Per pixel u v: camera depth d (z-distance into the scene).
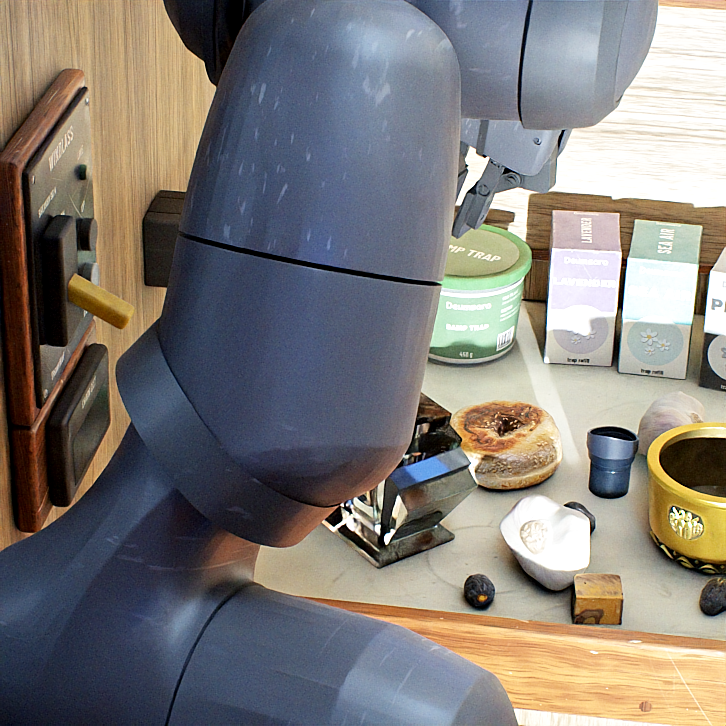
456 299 1.738
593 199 1.831
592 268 1.737
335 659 0.855
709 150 1.793
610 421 1.704
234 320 0.843
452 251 1.772
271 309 0.838
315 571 1.518
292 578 1.510
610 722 1.461
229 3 0.918
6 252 1.120
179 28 0.947
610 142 1.804
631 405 1.726
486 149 1.496
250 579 0.919
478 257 1.763
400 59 0.842
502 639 1.406
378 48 0.839
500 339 1.772
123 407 1.439
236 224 0.843
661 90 1.775
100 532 0.873
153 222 1.441
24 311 1.137
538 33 0.897
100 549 0.870
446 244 0.876
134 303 1.443
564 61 0.902
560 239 1.747
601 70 0.907
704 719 1.411
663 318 1.739
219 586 0.893
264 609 0.881
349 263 0.838
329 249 0.836
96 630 0.871
